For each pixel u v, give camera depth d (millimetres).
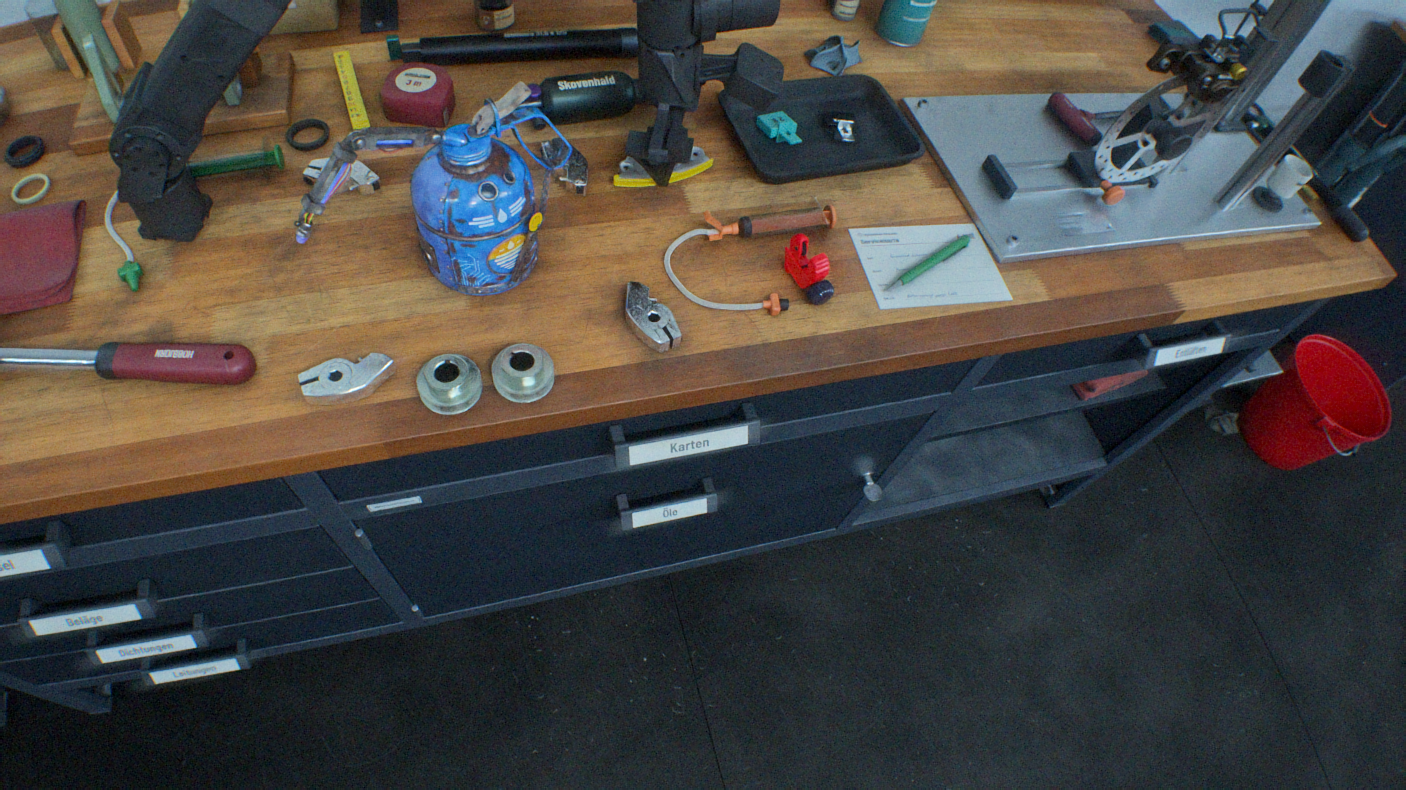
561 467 760
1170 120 732
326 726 1190
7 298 583
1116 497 1604
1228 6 1402
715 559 1215
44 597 717
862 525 1269
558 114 751
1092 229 779
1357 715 1383
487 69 817
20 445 525
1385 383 1679
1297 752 1333
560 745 1222
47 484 513
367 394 582
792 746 1263
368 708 1214
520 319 642
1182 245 806
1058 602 1458
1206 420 1747
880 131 835
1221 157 896
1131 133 766
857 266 722
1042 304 726
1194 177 861
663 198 740
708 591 1391
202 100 538
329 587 888
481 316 639
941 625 1407
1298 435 1580
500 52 803
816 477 994
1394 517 1672
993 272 739
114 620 721
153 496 546
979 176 800
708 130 803
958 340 688
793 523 1154
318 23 817
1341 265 838
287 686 1214
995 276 736
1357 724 1372
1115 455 1356
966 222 775
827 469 977
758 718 1282
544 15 885
